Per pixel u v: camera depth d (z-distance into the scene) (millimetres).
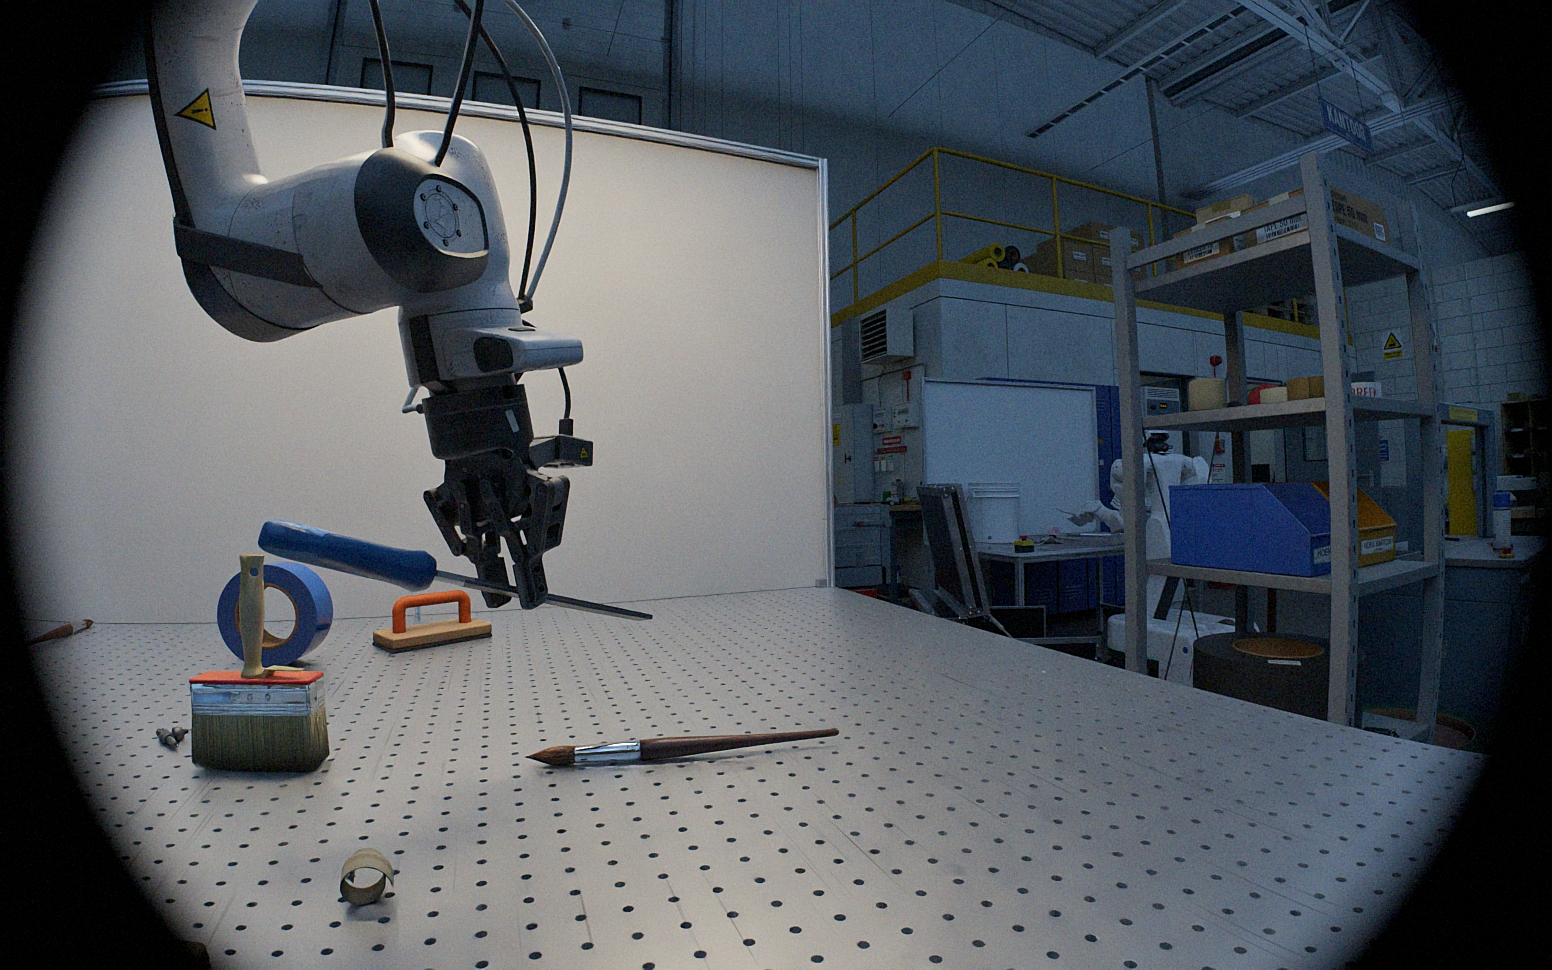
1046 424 4446
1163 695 661
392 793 462
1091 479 4569
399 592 1139
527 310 529
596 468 1282
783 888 358
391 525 1140
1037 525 4376
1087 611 5285
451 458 475
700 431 1364
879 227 8098
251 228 359
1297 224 1341
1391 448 7150
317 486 1097
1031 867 368
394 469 1147
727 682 758
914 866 377
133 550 975
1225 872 341
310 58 5775
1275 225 1390
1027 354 5384
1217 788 446
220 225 362
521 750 556
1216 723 572
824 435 1452
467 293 454
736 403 1398
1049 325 5494
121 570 965
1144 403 5134
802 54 7814
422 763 523
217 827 383
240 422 1053
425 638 909
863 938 312
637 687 741
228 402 1047
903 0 8449
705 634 1002
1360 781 423
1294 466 6621
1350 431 1209
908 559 5452
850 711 655
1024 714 630
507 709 662
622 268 1320
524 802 460
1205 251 1537
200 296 372
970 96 8772
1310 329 7147
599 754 529
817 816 443
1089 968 277
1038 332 5442
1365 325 7411
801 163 1469
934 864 378
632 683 756
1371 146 6369
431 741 569
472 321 458
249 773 473
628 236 1328
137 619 971
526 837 413
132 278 988
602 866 379
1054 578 4730
